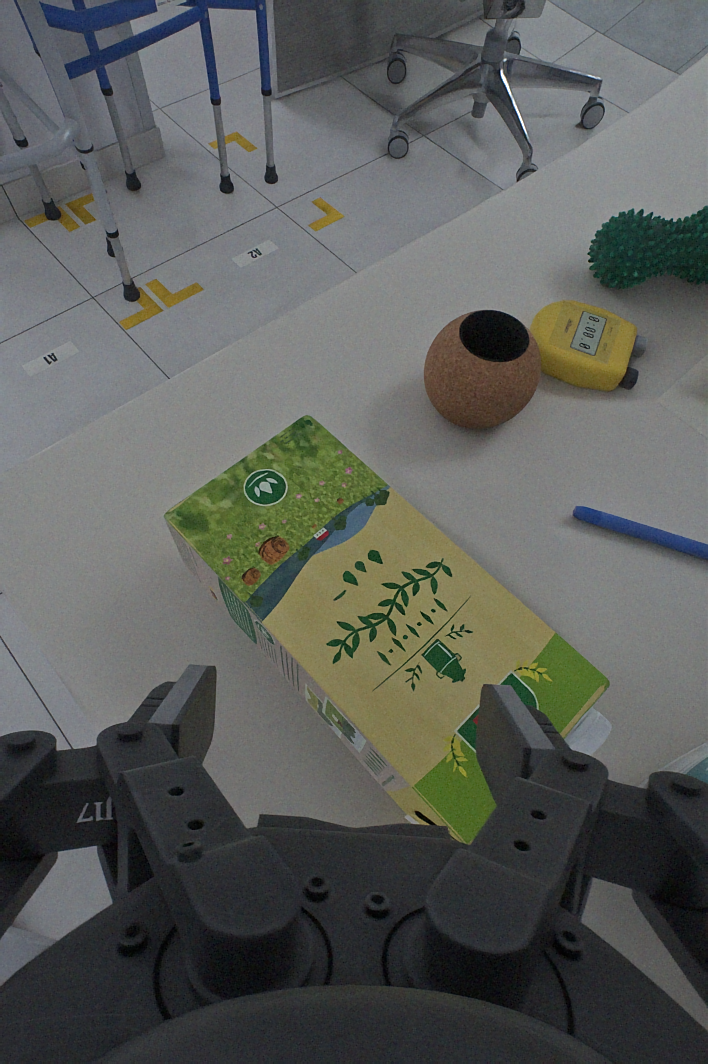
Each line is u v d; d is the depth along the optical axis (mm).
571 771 115
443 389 354
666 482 375
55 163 1646
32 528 340
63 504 348
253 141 1878
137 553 336
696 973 100
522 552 348
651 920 110
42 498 349
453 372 345
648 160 525
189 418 380
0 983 910
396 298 437
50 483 354
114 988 66
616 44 2170
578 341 397
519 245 470
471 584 270
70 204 1702
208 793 92
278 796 283
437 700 246
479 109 1928
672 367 419
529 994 67
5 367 1428
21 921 939
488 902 70
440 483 367
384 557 274
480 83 1844
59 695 1093
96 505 349
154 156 1798
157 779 94
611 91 2068
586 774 114
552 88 1892
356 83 2047
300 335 416
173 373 1444
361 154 1873
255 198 1753
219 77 2019
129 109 1678
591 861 114
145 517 347
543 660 256
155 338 1491
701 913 109
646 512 364
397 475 368
